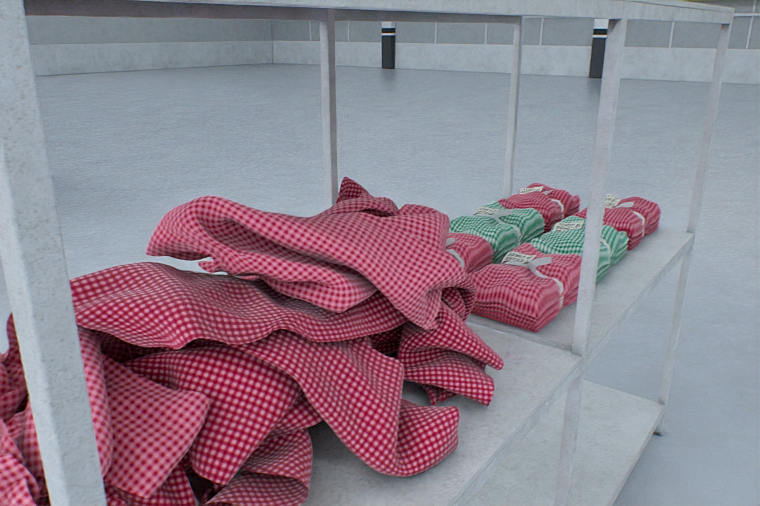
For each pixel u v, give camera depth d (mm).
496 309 1702
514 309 1667
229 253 1030
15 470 799
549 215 2416
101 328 903
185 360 1025
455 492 1081
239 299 1056
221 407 997
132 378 989
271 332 1025
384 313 1214
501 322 1708
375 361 1162
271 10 1553
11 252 421
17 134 399
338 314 1118
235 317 966
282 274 1045
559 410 2663
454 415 1153
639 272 2062
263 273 1044
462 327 1338
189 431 931
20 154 403
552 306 1701
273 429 1047
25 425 852
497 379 1430
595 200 1418
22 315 437
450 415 1151
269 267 1038
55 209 428
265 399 1016
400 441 1133
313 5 587
